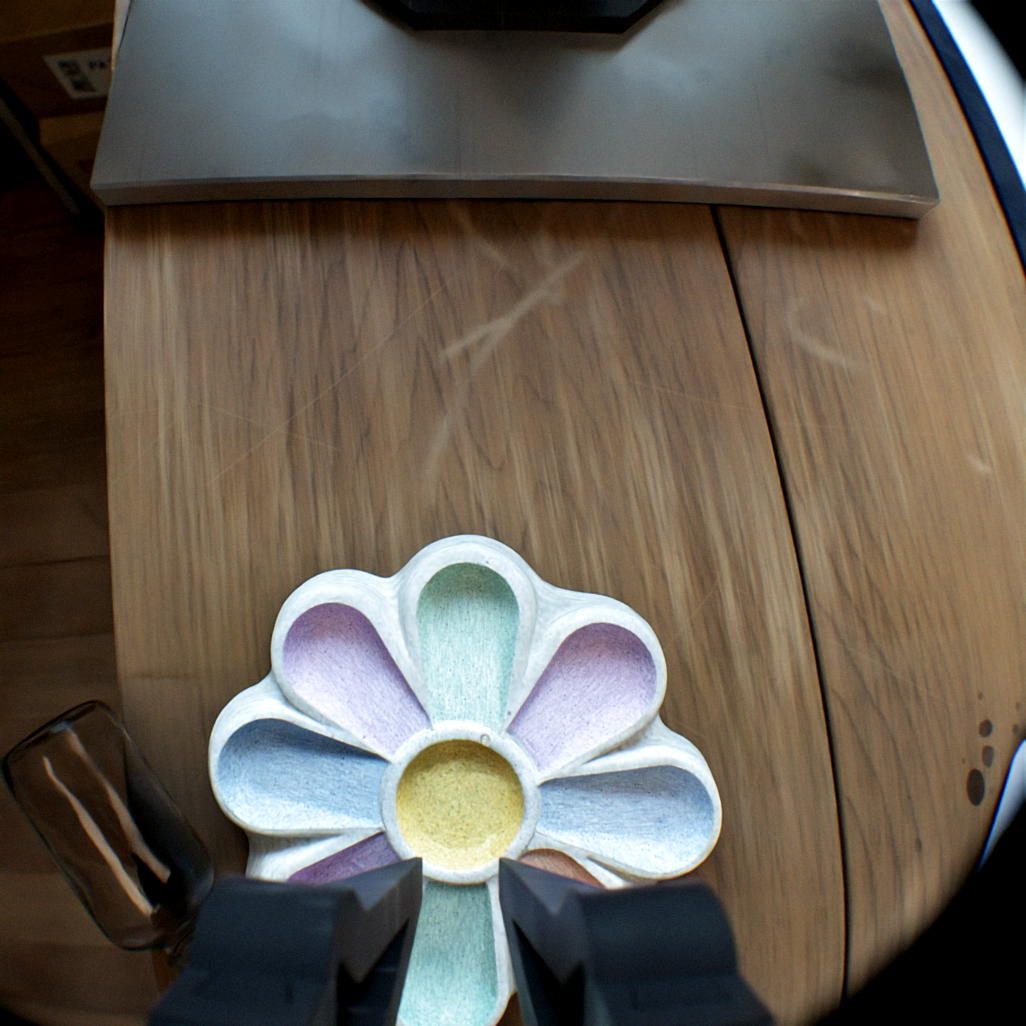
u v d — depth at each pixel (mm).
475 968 179
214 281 238
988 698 196
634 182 225
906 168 222
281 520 219
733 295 230
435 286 235
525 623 192
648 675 190
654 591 210
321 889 81
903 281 229
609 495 217
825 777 195
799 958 182
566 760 184
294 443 225
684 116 228
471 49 238
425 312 233
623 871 177
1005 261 229
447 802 186
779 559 210
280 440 225
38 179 1080
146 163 233
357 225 241
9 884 844
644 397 223
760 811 194
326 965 72
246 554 217
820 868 189
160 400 230
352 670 198
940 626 203
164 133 235
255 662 210
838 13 238
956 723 195
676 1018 59
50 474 969
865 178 221
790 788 195
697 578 210
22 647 917
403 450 223
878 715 198
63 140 819
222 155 232
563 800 183
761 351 225
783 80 231
